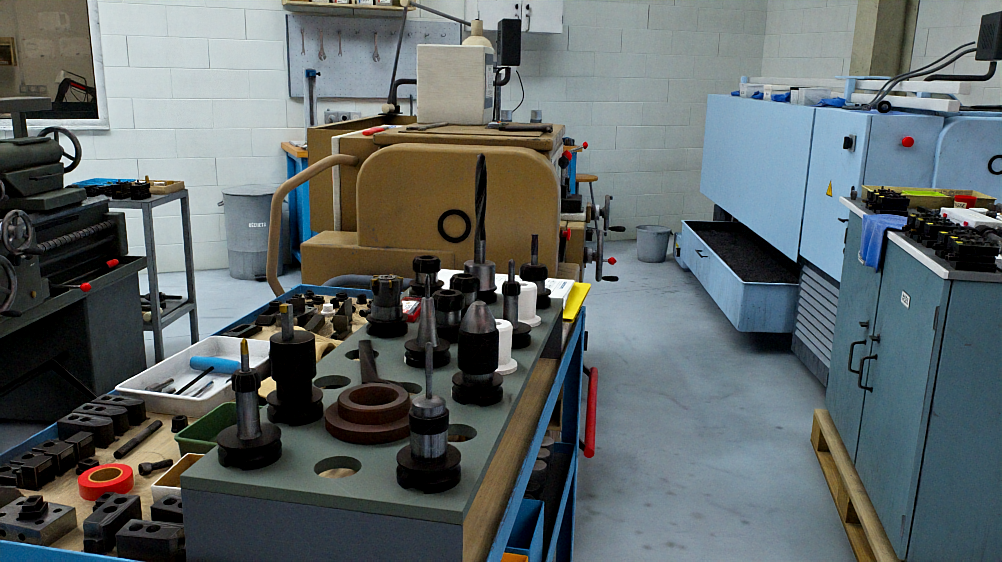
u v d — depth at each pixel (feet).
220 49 17.983
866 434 8.443
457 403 3.179
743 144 16.535
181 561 2.743
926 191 10.018
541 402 4.155
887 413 7.764
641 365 13.412
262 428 2.732
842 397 9.591
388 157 6.121
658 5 22.152
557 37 21.174
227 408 3.737
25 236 8.300
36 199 9.704
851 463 9.146
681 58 22.843
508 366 3.515
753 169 15.721
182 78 17.814
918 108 10.739
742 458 10.230
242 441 2.634
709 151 19.728
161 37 17.459
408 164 6.114
